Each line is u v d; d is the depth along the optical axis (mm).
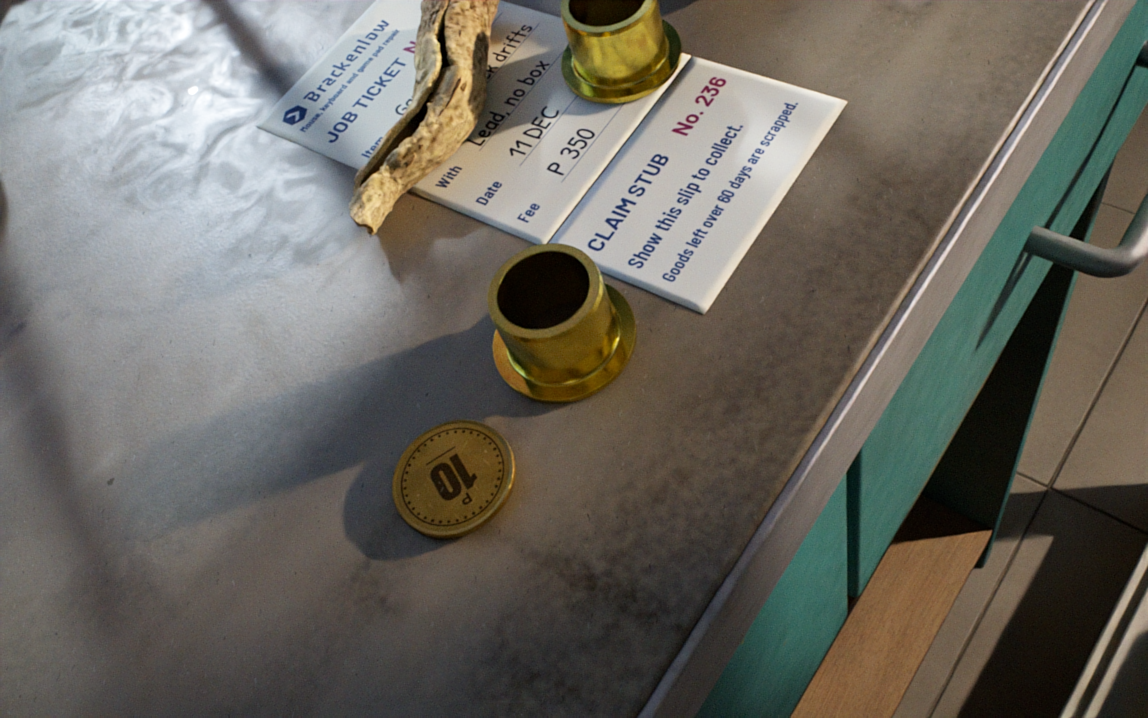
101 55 325
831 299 221
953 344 306
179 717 200
